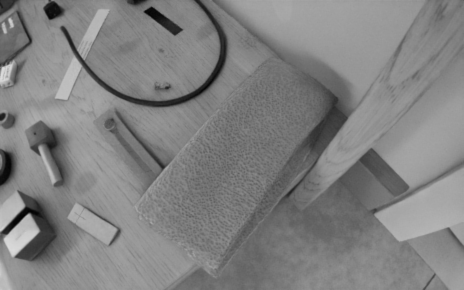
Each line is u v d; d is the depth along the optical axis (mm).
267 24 524
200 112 443
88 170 402
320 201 614
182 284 540
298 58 518
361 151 319
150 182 389
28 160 404
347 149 339
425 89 204
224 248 338
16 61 482
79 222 366
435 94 332
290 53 527
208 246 336
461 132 326
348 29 387
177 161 351
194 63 479
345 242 578
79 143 418
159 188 337
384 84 236
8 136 419
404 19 306
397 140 439
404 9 298
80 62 436
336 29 405
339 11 379
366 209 607
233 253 357
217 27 502
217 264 331
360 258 564
